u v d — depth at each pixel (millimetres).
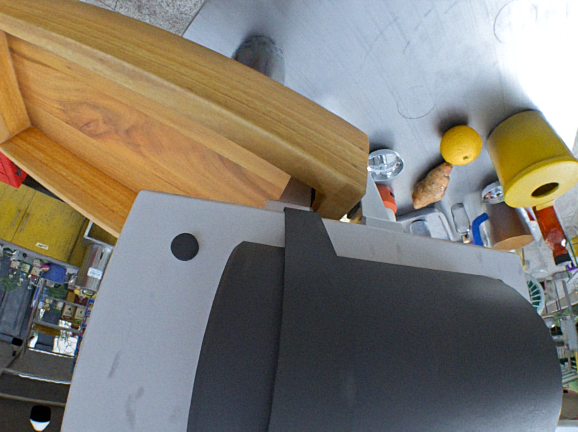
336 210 86
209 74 84
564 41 169
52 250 1751
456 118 325
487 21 191
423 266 54
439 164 426
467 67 249
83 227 2017
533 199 292
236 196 159
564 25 155
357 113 354
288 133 79
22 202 1628
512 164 284
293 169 80
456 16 198
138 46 80
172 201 55
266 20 243
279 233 54
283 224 55
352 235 56
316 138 84
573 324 2829
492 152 333
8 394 959
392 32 235
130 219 52
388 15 218
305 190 90
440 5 193
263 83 97
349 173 79
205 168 150
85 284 1671
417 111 330
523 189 279
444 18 205
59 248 1801
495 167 333
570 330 2835
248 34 260
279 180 138
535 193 316
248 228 54
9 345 1786
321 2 218
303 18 237
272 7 229
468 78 262
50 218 1793
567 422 1366
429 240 57
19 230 1570
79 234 1975
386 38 243
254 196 153
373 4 211
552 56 192
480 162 399
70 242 1886
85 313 1714
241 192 155
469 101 293
